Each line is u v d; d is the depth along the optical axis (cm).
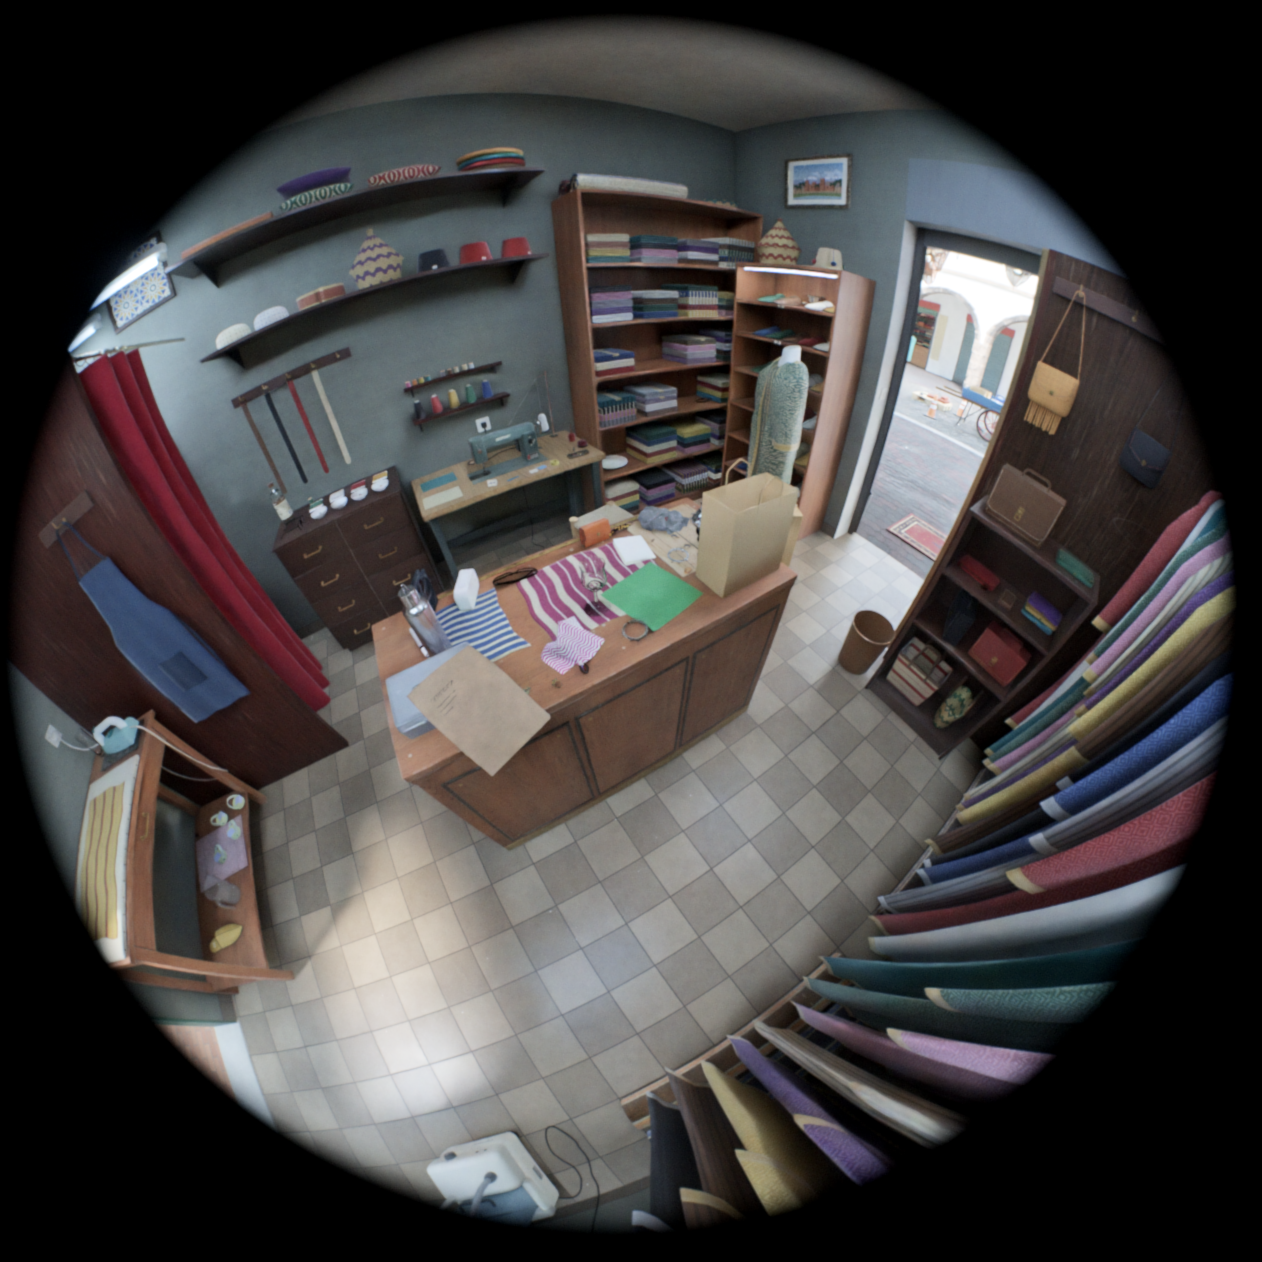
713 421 287.0
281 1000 86.4
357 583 199.1
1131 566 68.3
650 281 207.9
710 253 183.8
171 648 92.1
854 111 79.1
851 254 151.7
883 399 203.5
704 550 114.4
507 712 91.1
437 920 124.7
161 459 76.4
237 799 134.1
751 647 138.9
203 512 105.6
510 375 212.4
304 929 112.7
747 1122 30.8
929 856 119.5
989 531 120.6
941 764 154.8
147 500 73.6
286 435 156.3
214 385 117.1
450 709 86.7
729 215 178.5
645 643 106.9
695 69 70.7
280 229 82.2
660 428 269.6
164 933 68.2
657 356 250.9
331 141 67.8
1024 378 80.8
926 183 87.3
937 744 157.4
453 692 88.1
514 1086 79.3
